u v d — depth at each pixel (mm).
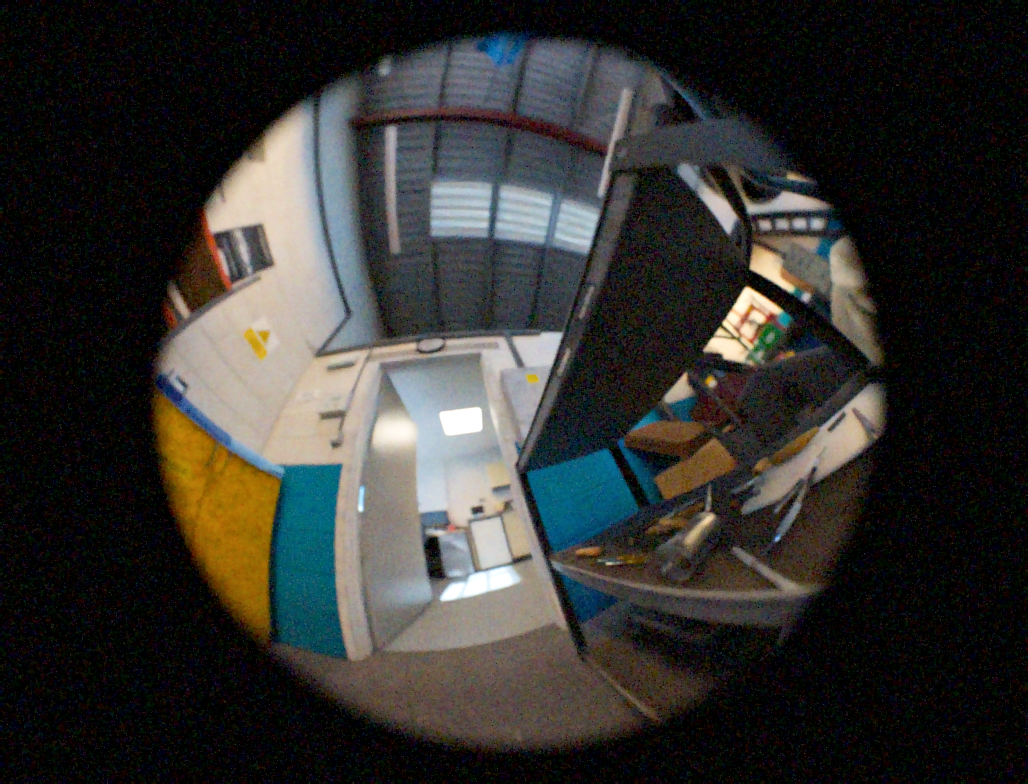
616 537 454
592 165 1808
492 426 3298
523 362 1612
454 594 1184
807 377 228
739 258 146
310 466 731
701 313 233
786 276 715
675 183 78
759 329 1262
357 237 1845
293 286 915
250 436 541
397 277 2901
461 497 3255
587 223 2769
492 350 1790
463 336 1864
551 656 297
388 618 467
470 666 269
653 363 310
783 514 69
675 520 257
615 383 321
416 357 1553
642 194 91
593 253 162
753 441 395
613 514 887
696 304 213
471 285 3454
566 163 1733
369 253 2337
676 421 1312
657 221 112
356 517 706
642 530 393
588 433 484
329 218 1085
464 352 1689
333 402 1015
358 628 287
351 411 1073
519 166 1827
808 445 92
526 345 1940
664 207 99
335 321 1739
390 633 398
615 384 324
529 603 823
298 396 1019
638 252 138
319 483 691
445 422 2765
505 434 1167
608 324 207
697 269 161
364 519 751
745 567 62
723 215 1267
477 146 1432
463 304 3738
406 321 3663
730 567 78
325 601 299
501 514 2744
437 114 744
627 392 367
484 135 1291
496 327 4378
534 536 773
